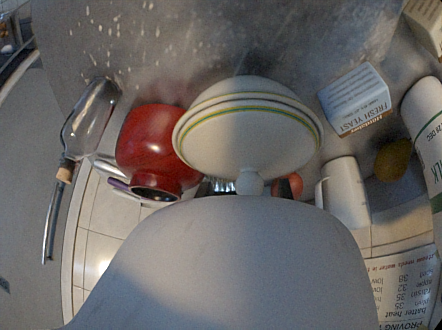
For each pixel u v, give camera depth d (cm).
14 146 42.5
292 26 8.5
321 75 11.6
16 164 41.3
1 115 39.5
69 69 11.3
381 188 25.6
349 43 8.1
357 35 7.2
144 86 14.6
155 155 14.9
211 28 9.5
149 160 15.0
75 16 6.7
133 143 14.8
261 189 10.7
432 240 9.5
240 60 11.8
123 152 15.3
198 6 8.0
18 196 38.0
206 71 13.0
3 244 24.3
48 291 29.8
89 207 54.0
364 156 22.1
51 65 10.2
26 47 56.1
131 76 13.4
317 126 9.0
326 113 11.9
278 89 8.5
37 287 27.3
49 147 53.4
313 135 9.2
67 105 16.1
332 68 10.6
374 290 18.2
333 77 11.4
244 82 8.8
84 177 56.1
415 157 17.6
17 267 25.0
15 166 40.7
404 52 5.8
